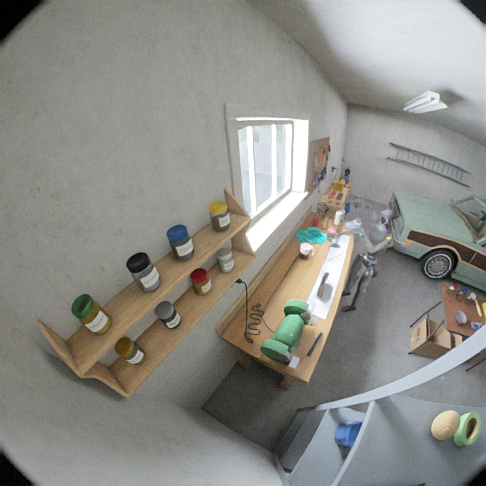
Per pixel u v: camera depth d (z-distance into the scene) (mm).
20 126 109
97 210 337
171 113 404
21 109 92
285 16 433
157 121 382
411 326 1605
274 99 794
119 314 385
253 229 1237
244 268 798
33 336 209
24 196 172
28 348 171
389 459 155
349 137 3870
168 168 475
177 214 564
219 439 671
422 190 3413
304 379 792
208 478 235
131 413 366
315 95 1294
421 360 1258
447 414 152
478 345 98
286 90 859
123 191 382
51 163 205
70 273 306
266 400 1298
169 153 458
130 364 451
